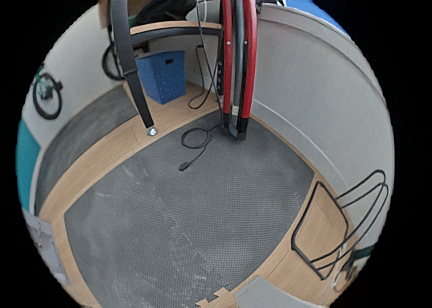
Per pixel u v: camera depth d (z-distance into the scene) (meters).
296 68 0.269
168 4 0.141
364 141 0.127
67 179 0.350
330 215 0.277
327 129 0.294
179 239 0.280
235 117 0.417
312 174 0.390
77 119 0.715
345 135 0.219
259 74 0.429
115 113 0.640
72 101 0.709
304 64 0.228
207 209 0.332
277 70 0.345
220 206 0.337
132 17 0.192
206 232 0.294
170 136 0.492
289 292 0.138
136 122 0.568
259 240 0.273
